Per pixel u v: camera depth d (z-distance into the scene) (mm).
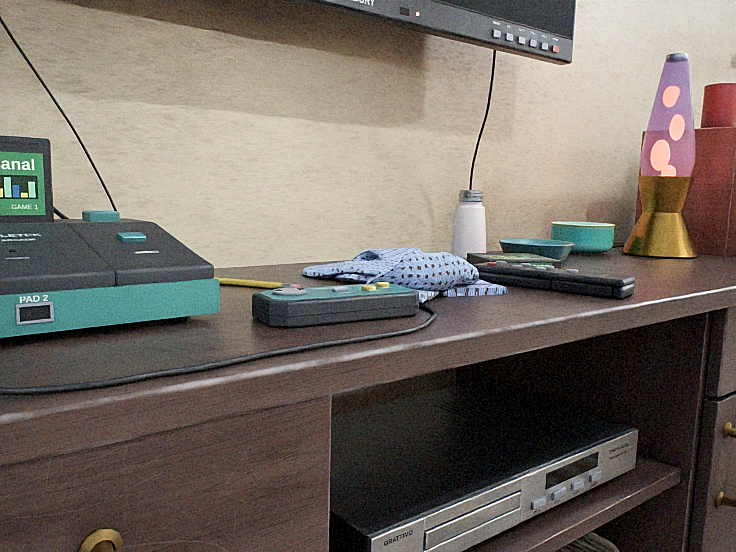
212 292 496
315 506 414
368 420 797
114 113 787
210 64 855
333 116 988
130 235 521
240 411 366
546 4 1073
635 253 1124
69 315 429
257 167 918
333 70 977
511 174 1269
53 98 712
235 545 379
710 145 1210
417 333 477
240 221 912
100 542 323
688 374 809
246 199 914
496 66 1202
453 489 619
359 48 1002
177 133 839
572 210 1414
